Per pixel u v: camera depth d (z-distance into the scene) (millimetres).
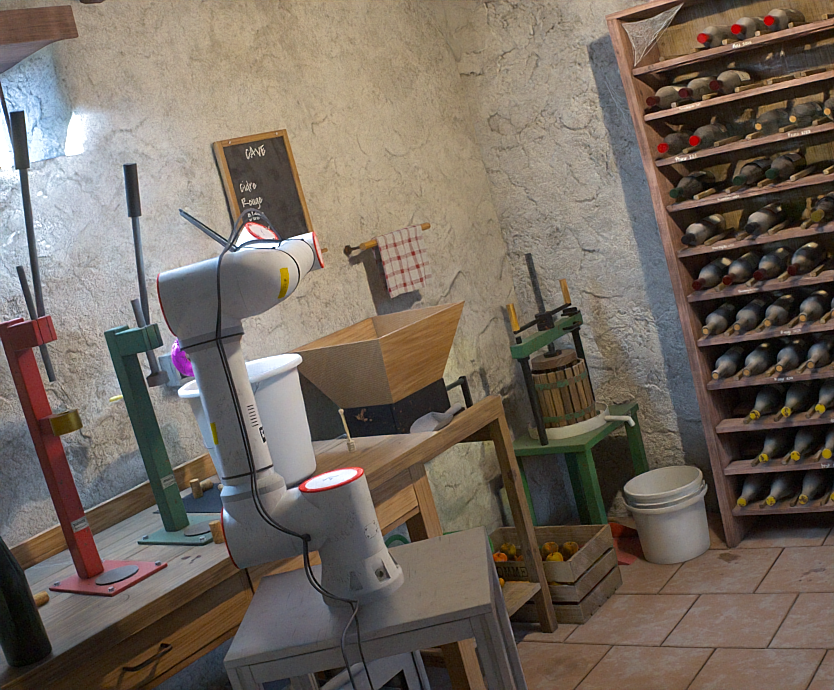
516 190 4019
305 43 3341
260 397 2383
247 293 1798
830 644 2707
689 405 3853
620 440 4051
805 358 3432
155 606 1896
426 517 2613
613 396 4030
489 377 3927
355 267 3408
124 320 2672
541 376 3671
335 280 3331
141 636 1908
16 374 2043
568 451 3547
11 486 2360
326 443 2825
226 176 2977
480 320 3921
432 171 3793
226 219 2994
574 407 3667
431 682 3168
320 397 3212
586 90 3747
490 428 3202
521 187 4004
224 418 1816
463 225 3901
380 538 1855
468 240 3921
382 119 3604
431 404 3093
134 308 2185
